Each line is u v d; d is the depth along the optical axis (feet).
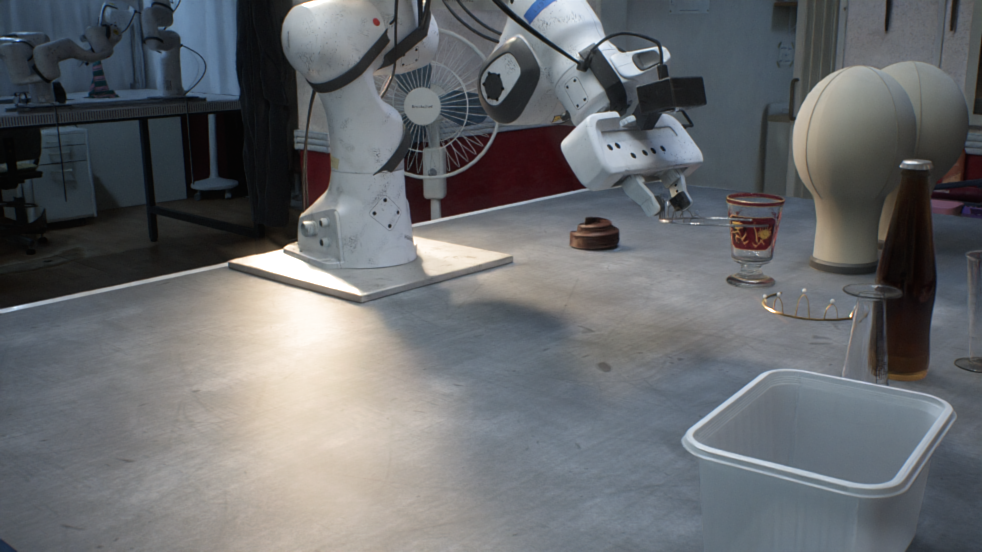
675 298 4.510
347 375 3.562
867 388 2.479
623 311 4.315
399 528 2.484
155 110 15.575
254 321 4.215
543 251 5.448
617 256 5.319
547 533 2.454
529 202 6.975
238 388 3.444
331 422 3.145
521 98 3.945
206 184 24.666
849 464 2.519
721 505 2.153
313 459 2.880
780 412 2.580
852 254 4.882
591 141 3.533
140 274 17.566
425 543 2.411
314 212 5.099
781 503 2.066
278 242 20.032
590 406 3.258
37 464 2.862
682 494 2.649
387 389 3.423
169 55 15.884
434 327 4.112
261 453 2.923
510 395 3.359
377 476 2.769
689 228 6.015
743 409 2.408
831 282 4.761
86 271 17.818
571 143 3.606
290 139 10.949
